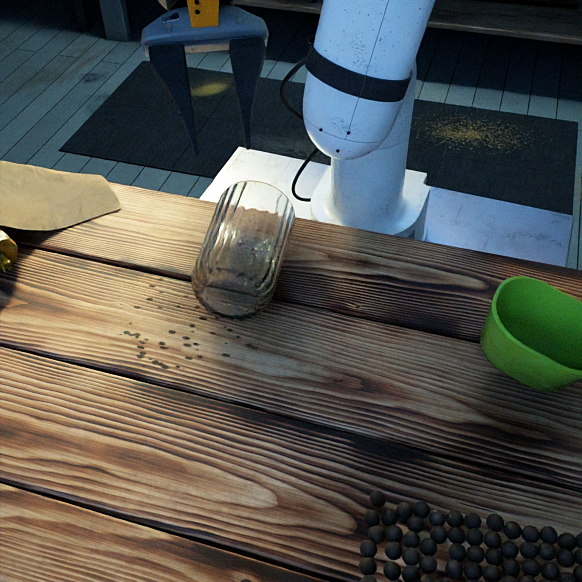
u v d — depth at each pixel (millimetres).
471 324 563
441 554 433
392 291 591
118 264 622
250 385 525
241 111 610
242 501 460
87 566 432
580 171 2137
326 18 550
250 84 617
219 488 467
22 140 2306
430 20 2375
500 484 466
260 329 564
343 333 560
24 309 584
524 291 520
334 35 551
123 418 507
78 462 483
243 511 455
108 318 575
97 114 2398
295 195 846
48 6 3017
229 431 498
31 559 435
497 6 2442
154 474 475
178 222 658
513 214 919
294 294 590
